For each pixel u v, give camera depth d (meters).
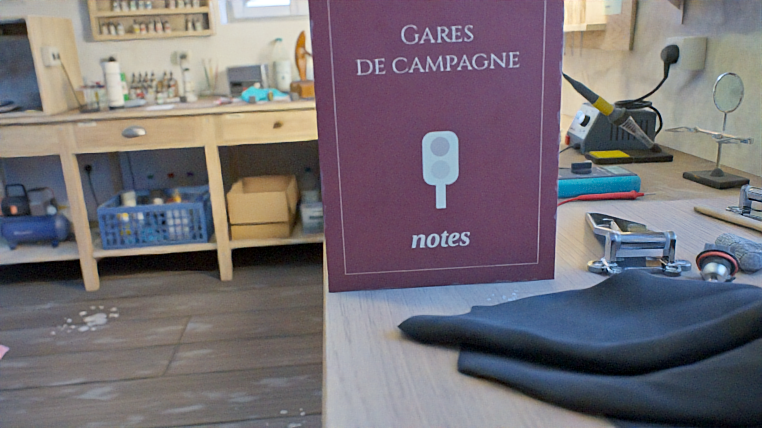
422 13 0.475
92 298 2.722
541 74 0.492
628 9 1.456
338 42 0.478
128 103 2.727
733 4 1.114
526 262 0.536
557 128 0.504
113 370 2.109
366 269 0.531
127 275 2.976
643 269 0.544
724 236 0.574
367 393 0.383
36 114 2.579
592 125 1.277
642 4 1.429
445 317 0.441
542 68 0.490
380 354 0.429
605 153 1.233
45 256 2.779
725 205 0.734
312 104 2.638
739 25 1.102
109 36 3.032
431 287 0.538
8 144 2.609
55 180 3.274
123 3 3.017
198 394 1.942
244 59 3.186
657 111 1.261
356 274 0.532
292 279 2.832
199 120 2.648
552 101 0.498
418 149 0.504
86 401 1.933
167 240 2.885
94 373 2.096
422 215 0.520
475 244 0.529
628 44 1.467
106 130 2.625
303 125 2.689
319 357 2.131
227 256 2.823
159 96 2.786
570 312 0.474
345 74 0.485
